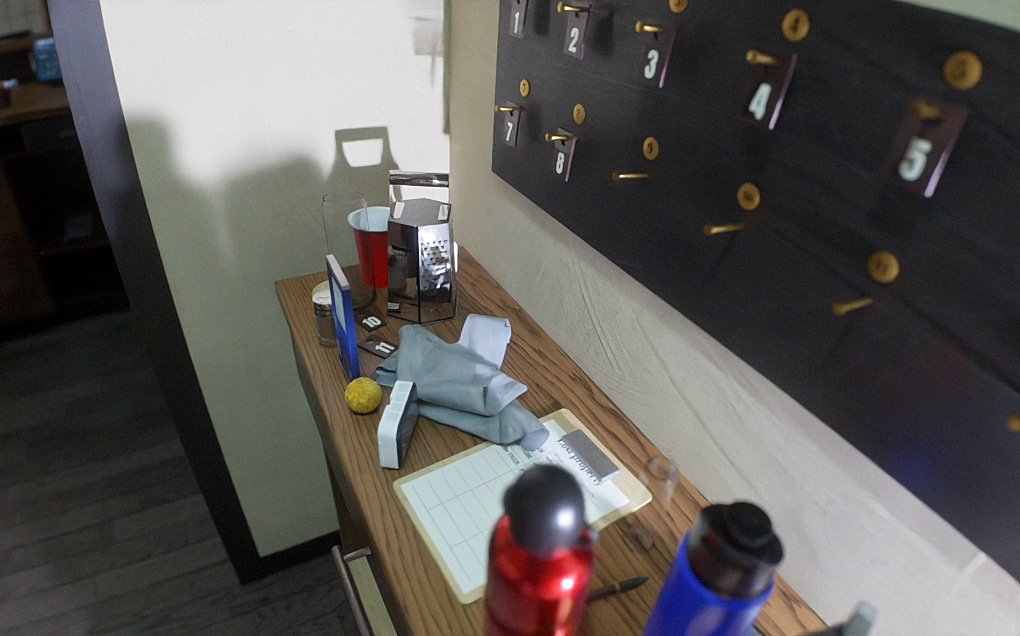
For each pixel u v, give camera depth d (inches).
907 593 17.66
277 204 38.11
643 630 19.28
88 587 52.95
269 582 56.45
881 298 15.90
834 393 18.00
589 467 26.16
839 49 15.16
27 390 74.59
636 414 29.24
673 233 22.85
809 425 20.02
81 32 27.19
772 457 21.89
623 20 22.41
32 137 70.86
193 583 55.22
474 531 23.11
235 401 44.42
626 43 22.60
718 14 18.42
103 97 29.43
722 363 23.15
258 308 41.36
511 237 36.93
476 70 35.87
